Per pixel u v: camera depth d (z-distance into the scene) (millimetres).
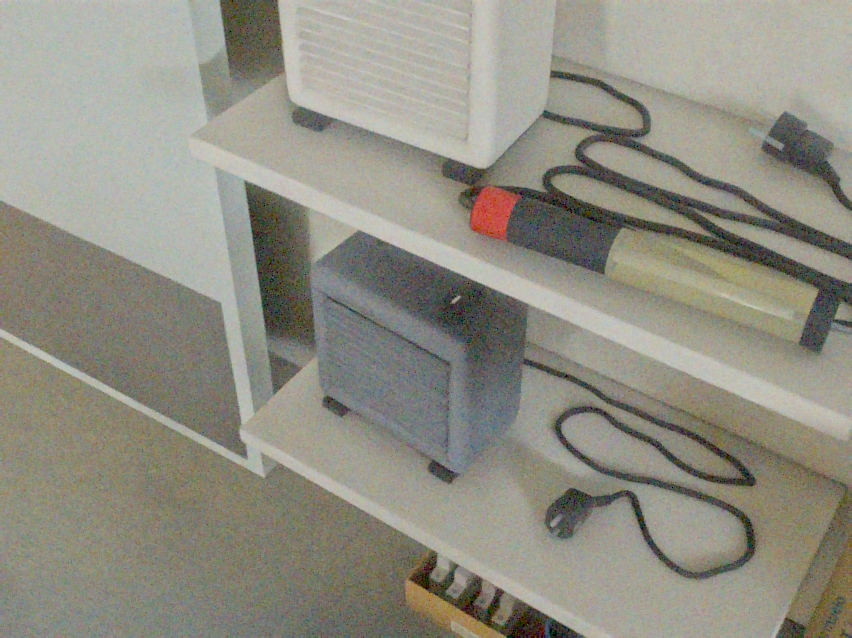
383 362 1086
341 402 1189
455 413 1058
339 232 1380
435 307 1034
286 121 945
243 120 946
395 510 1107
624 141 914
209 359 1420
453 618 1339
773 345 743
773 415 1137
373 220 851
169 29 1079
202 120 1136
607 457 1158
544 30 857
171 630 1367
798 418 718
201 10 1061
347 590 1410
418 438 1123
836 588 1066
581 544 1077
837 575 1077
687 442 1174
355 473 1141
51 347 1660
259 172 899
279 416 1200
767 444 1166
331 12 847
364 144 919
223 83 1132
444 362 1035
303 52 888
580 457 1151
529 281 792
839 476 1134
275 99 971
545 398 1221
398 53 840
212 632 1365
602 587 1041
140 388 1578
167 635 1362
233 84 1331
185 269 1325
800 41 885
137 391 1589
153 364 1513
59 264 1489
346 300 1070
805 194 869
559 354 1274
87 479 1542
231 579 1422
